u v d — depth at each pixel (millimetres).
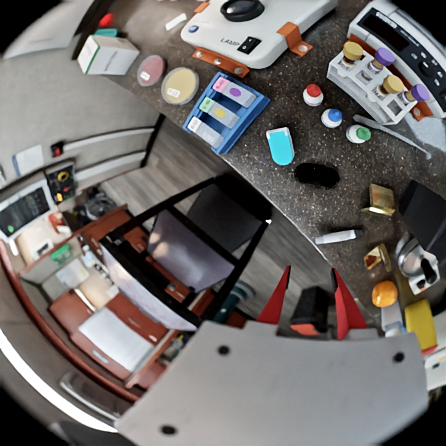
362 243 259
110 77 286
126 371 1088
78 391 321
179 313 539
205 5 78
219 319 1664
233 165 306
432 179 126
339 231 274
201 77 225
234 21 100
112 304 1561
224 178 1349
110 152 1088
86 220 2103
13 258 862
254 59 144
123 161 1275
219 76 191
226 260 820
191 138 1272
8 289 527
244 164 296
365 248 260
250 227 1252
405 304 246
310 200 274
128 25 145
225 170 1305
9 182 369
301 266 1463
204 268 968
